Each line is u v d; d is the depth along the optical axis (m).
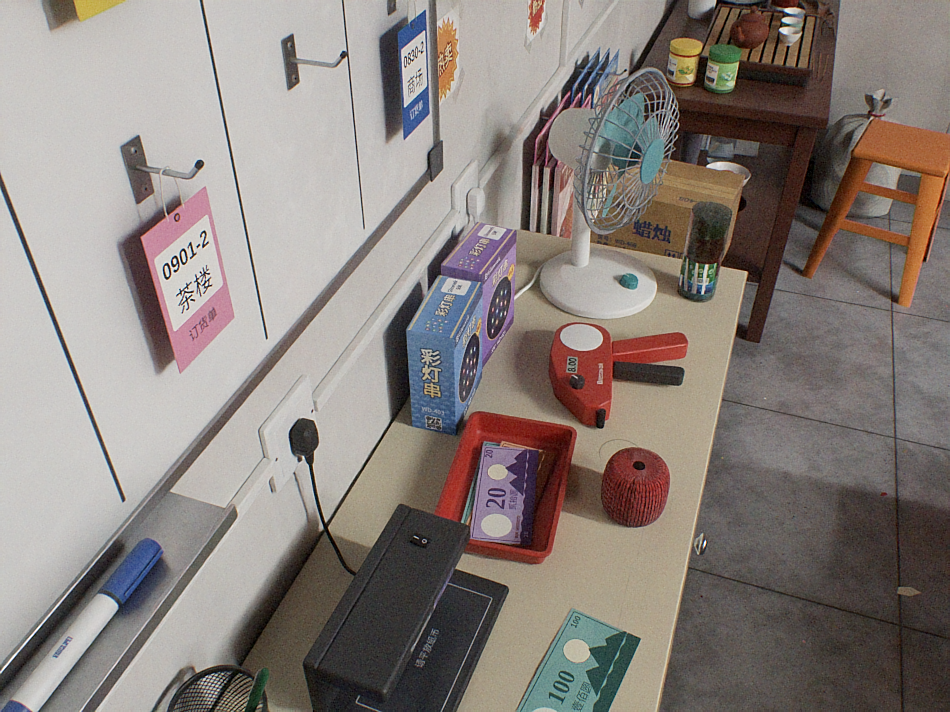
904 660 1.774
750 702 1.702
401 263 1.053
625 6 2.092
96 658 0.543
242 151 0.653
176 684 0.759
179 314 0.585
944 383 2.446
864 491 2.131
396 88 0.894
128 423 0.593
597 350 1.189
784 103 2.175
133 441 0.603
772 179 2.919
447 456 1.082
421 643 0.862
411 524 0.876
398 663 0.757
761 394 2.407
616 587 0.932
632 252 1.449
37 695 0.509
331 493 1.000
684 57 2.202
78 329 0.527
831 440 2.268
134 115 0.533
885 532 2.032
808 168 3.355
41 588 0.546
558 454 1.082
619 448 1.094
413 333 1.021
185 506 0.639
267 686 0.841
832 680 1.739
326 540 0.979
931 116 3.098
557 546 0.974
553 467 1.065
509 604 0.915
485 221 1.356
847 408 2.364
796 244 3.015
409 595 0.810
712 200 2.034
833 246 3.006
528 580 0.938
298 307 0.793
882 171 2.987
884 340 2.597
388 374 1.093
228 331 0.689
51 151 0.477
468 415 1.140
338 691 0.819
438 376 1.053
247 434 0.783
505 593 0.910
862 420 2.327
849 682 1.736
